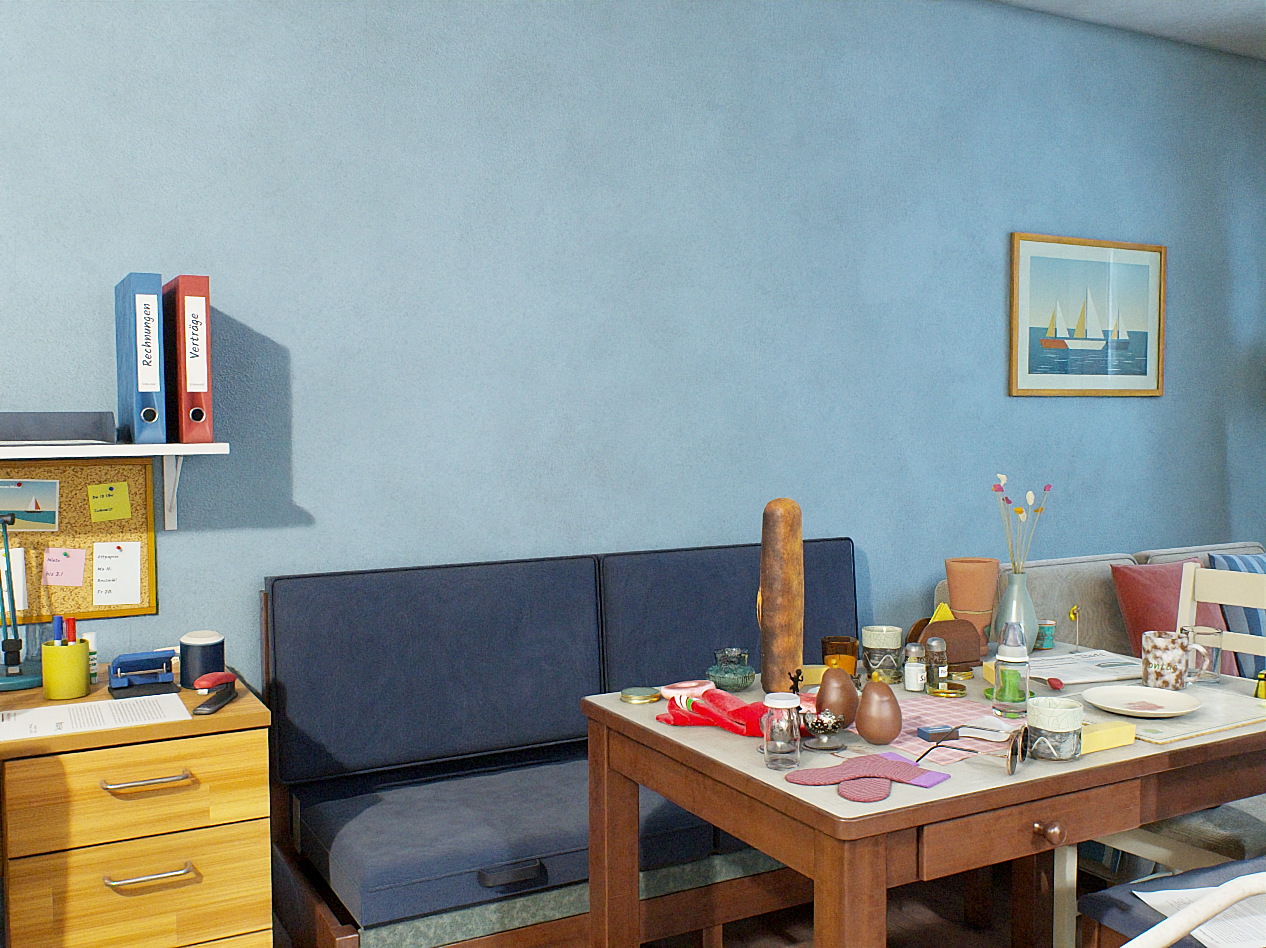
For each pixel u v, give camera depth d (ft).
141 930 6.615
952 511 11.934
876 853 5.125
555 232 9.731
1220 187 13.664
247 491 8.663
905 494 11.632
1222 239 13.722
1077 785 5.642
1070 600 11.424
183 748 6.677
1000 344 12.141
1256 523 14.258
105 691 7.373
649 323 10.187
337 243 8.891
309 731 8.493
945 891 10.324
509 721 9.202
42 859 6.361
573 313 9.842
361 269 8.986
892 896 10.223
